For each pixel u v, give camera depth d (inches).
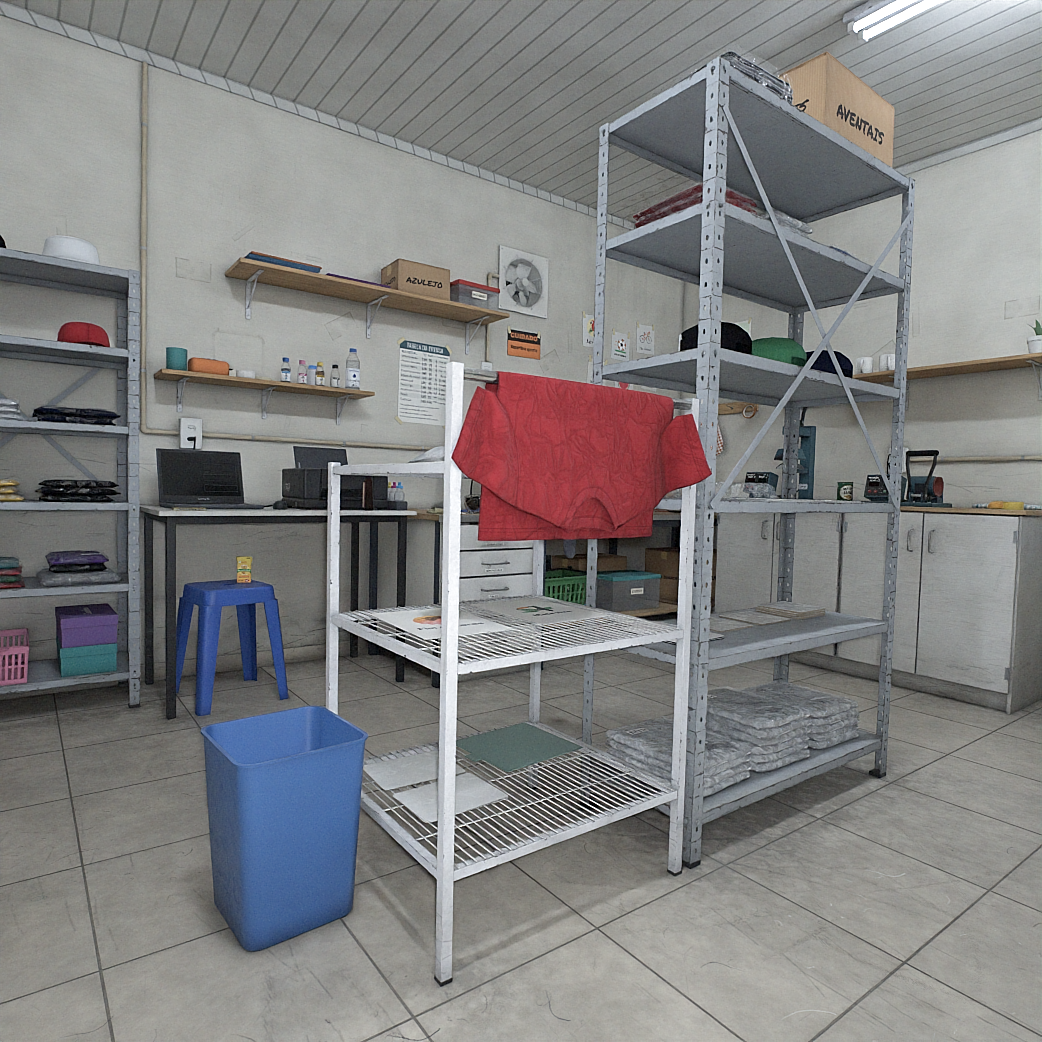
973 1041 42.01
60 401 105.27
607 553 176.37
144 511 103.53
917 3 92.06
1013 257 125.81
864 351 148.42
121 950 48.45
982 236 129.85
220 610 100.31
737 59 61.62
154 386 112.88
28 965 46.60
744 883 59.02
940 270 135.92
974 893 58.09
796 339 91.63
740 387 81.34
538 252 158.23
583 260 166.42
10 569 93.26
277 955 48.47
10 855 60.23
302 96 120.58
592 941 50.92
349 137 130.20
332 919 52.30
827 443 155.45
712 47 104.52
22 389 102.35
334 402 131.29
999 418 127.96
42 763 80.01
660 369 70.86
